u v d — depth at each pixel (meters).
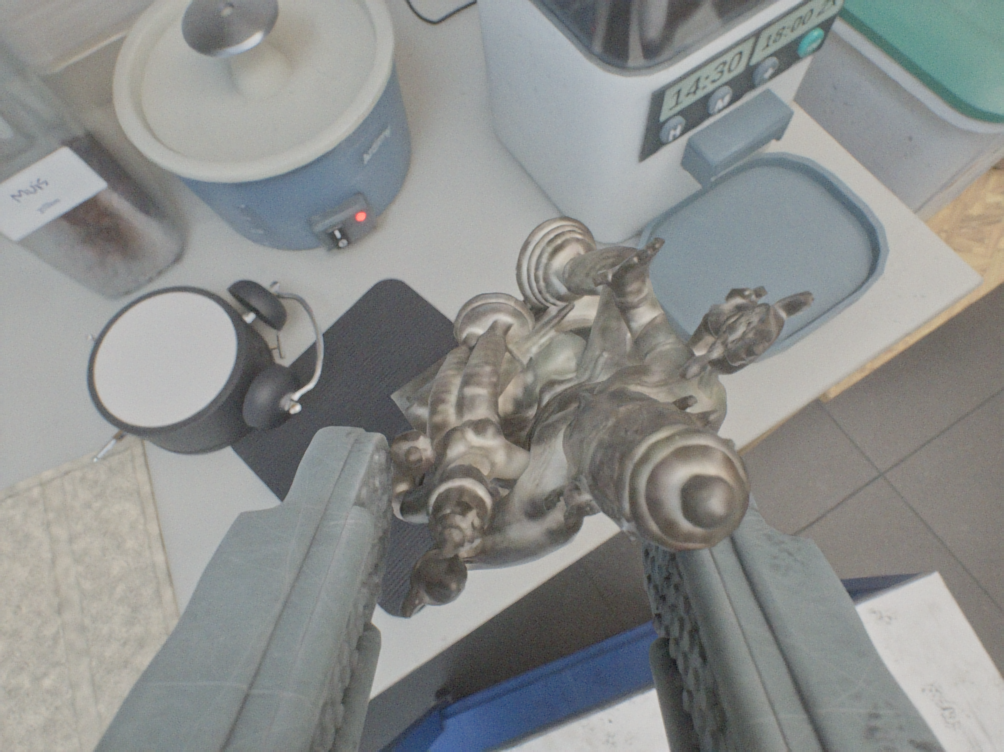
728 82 0.379
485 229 0.518
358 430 0.101
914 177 0.558
